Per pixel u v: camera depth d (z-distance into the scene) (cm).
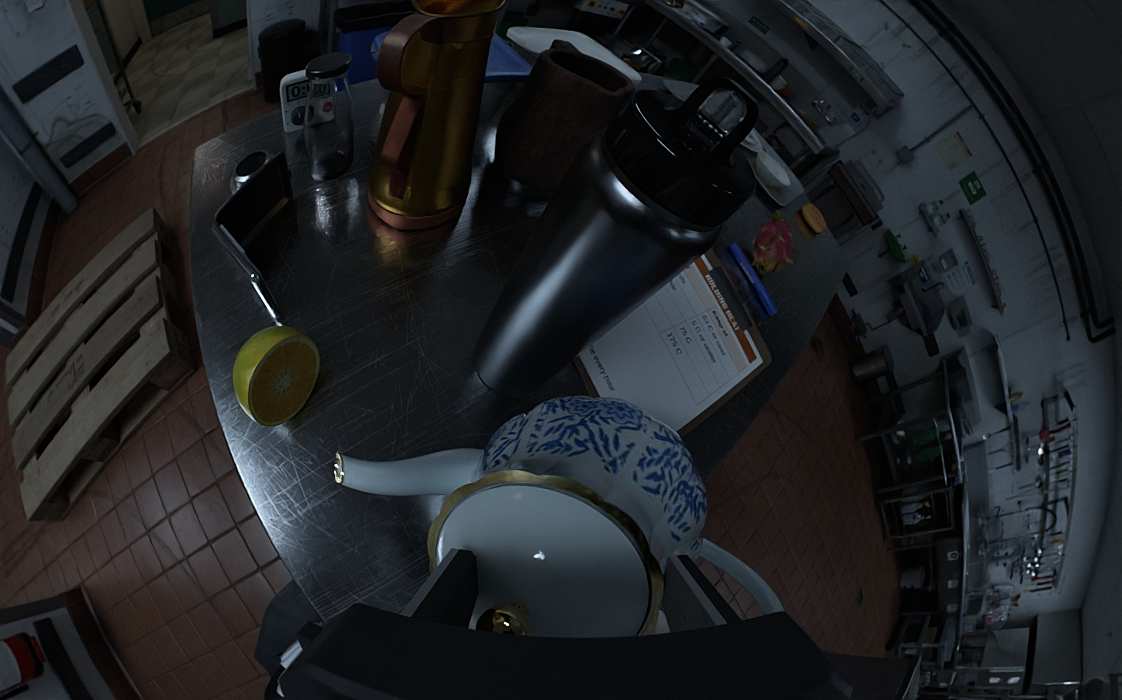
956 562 141.4
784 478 172.3
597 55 48.2
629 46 213.7
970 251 130.9
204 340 22.0
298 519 22.4
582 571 11.0
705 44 164.9
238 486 77.9
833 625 159.7
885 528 211.4
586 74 33.2
